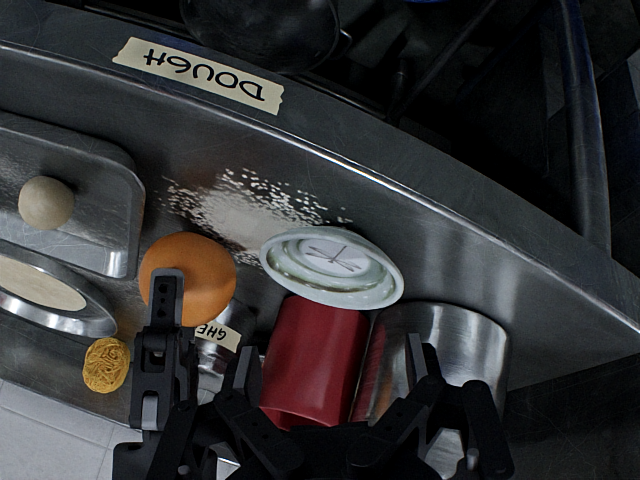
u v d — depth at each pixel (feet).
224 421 0.822
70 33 0.917
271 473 0.673
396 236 1.136
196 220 1.332
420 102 4.073
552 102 2.428
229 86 0.959
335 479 0.540
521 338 1.357
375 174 0.986
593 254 1.097
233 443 0.835
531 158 2.452
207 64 0.960
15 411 2.918
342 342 1.479
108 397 2.931
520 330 1.320
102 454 2.978
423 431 0.724
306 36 3.274
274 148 0.991
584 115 1.378
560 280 1.051
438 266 1.187
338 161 0.975
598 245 1.235
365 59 3.956
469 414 0.691
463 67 3.651
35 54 0.893
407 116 3.997
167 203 1.305
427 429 0.777
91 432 2.991
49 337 2.926
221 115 0.945
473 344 1.267
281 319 1.558
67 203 1.315
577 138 1.373
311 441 0.717
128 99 0.965
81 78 0.932
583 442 1.597
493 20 3.117
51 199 1.279
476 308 1.300
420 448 0.732
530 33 2.704
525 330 1.309
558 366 1.425
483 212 1.031
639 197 1.600
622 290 1.101
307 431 0.735
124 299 2.066
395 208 1.044
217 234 1.380
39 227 1.338
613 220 1.734
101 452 2.979
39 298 2.313
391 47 3.741
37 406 2.953
